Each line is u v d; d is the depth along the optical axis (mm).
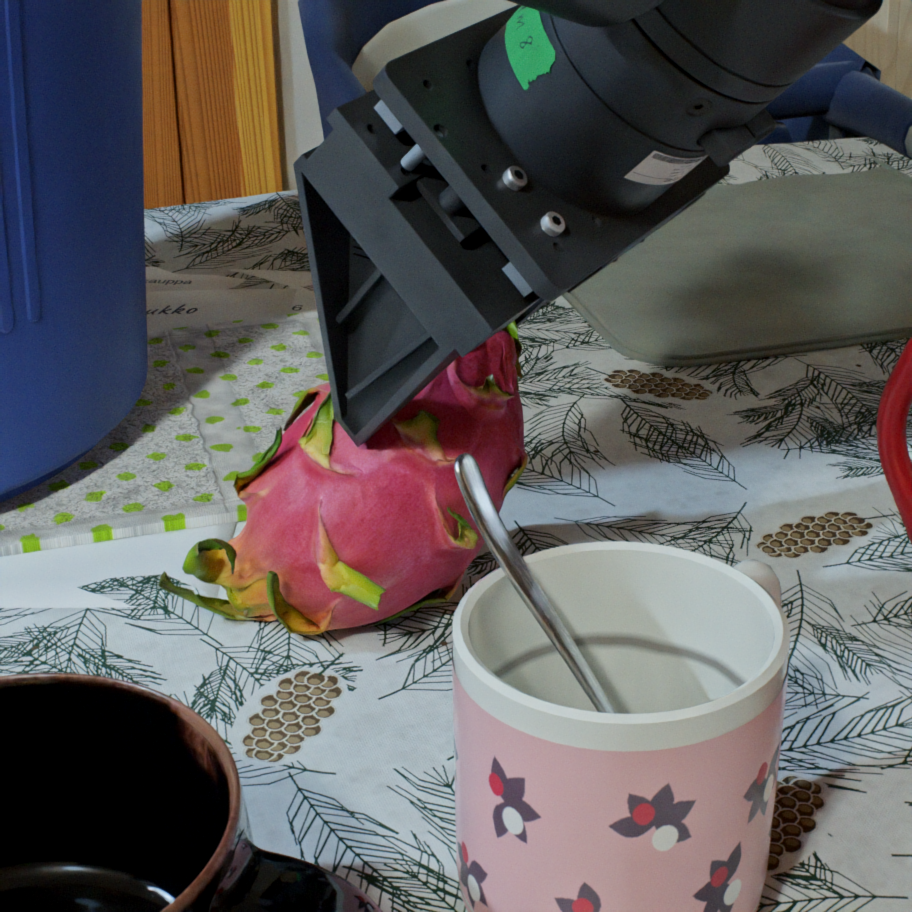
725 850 373
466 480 405
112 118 594
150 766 401
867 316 768
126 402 650
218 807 380
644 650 427
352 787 468
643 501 615
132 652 533
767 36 379
